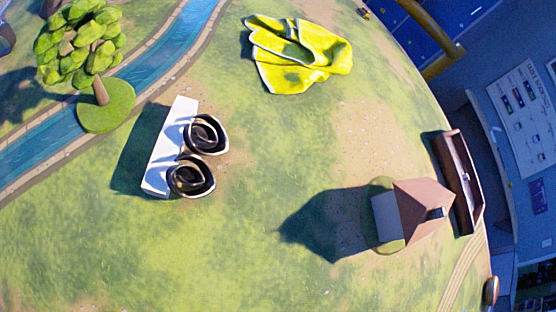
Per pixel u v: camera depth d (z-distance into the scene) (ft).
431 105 1.689
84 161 0.492
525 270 5.189
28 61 0.425
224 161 0.693
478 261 1.265
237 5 1.046
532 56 2.101
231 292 0.551
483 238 1.444
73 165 0.470
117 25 0.344
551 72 1.668
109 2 0.678
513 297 2.251
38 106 0.437
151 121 0.633
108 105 0.568
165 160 0.545
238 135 0.748
